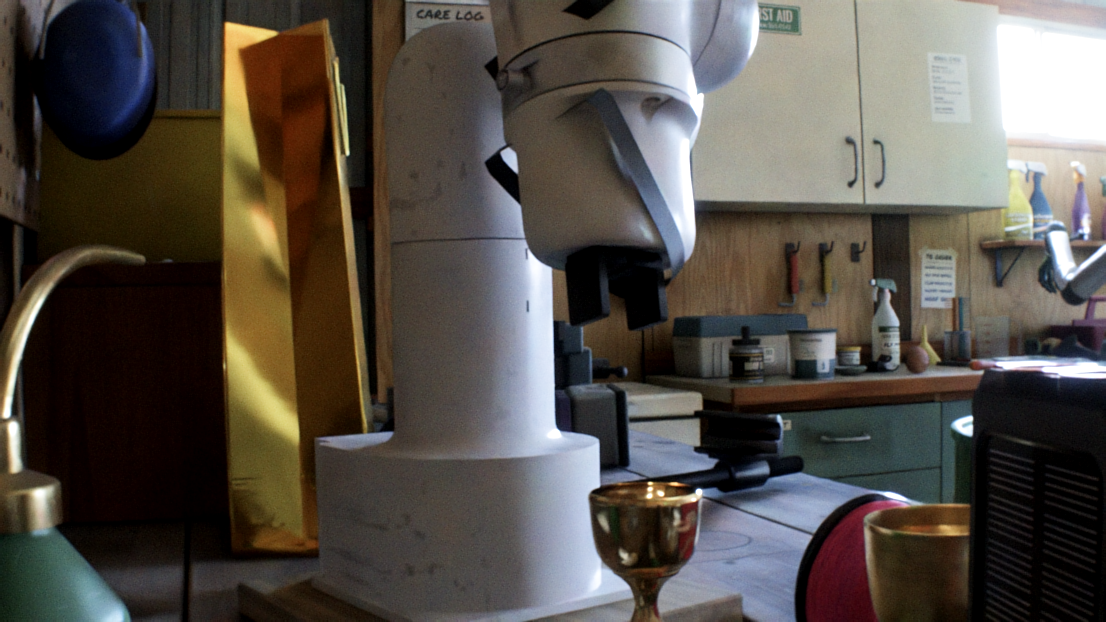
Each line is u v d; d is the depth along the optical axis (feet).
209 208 3.003
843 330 12.064
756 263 11.765
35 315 1.156
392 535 1.761
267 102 2.550
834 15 10.880
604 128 1.417
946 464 10.150
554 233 1.398
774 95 10.676
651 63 1.421
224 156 2.463
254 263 2.508
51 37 2.275
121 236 2.928
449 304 1.795
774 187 10.668
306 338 2.540
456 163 1.787
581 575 1.812
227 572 2.323
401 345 1.850
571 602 1.784
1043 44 13.515
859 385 9.763
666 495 1.435
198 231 2.994
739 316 10.754
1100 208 13.163
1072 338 11.297
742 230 11.721
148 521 2.897
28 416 2.790
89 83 2.279
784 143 10.703
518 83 1.437
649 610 1.365
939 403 10.126
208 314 2.929
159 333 2.892
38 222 2.642
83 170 2.896
